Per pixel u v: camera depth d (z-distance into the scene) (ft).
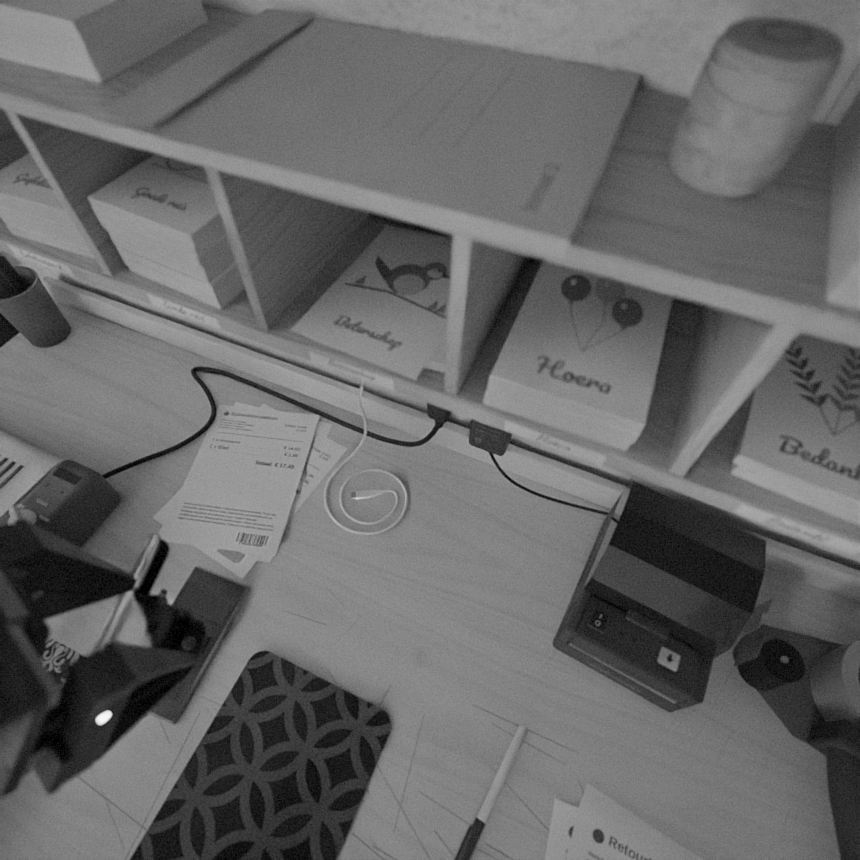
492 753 1.663
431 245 1.464
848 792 1.509
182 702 1.711
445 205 0.782
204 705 1.733
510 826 1.557
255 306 1.248
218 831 1.534
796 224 0.814
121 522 2.102
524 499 2.177
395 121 0.929
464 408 1.197
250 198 1.076
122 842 1.531
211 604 1.890
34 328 2.520
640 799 1.597
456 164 0.848
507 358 1.126
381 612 1.912
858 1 0.874
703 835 1.551
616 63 1.065
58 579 1.013
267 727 1.686
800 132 0.769
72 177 1.229
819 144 0.951
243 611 1.908
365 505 2.156
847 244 0.711
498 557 2.034
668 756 1.662
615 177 0.886
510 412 1.167
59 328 2.611
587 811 1.574
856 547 1.011
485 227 0.774
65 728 0.834
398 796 1.597
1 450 2.014
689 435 1.009
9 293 2.532
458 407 1.203
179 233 1.180
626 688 1.773
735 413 1.173
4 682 0.768
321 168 0.839
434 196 0.796
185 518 2.105
